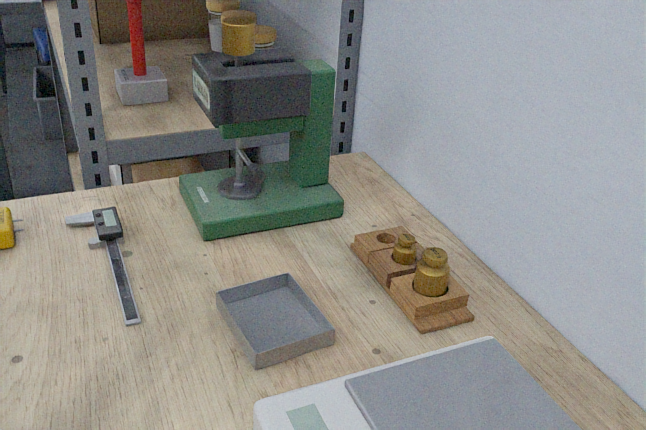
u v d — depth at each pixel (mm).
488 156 794
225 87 759
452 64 832
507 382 568
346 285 771
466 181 845
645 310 612
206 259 800
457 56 820
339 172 1024
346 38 1038
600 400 635
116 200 909
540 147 708
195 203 857
